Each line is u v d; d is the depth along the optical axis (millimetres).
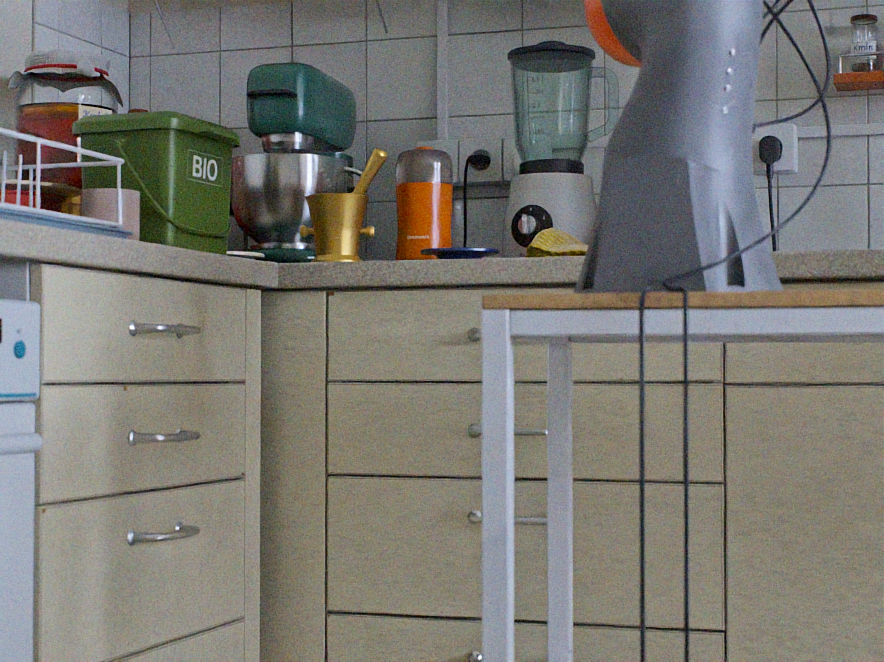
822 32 1960
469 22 3001
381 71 3053
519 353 2357
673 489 2280
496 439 1687
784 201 2809
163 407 2153
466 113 2998
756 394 2248
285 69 2664
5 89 2827
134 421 2079
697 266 1720
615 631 2300
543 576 2336
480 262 2360
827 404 2217
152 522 2122
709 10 1764
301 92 2658
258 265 2393
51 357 1895
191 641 2223
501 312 1690
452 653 2376
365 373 2432
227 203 2403
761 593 2237
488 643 1682
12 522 1823
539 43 2711
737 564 2249
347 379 2441
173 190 2258
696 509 2269
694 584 2267
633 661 2291
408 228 2535
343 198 2469
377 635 2414
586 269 1837
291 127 2661
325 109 2730
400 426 2412
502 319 1689
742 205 1800
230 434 2344
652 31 1791
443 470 2389
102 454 2003
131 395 2072
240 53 3148
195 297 2244
